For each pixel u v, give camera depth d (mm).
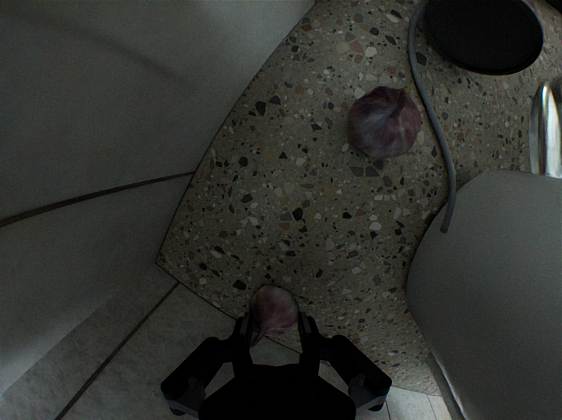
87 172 61
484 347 58
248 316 159
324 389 77
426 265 137
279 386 81
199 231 190
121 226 109
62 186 51
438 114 127
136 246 145
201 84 95
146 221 139
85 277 91
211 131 147
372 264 176
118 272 134
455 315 90
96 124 52
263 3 76
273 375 90
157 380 109
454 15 64
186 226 191
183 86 83
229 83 118
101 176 70
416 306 146
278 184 166
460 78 111
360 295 188
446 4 60
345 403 66
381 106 101
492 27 51
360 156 149
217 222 184
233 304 215
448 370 83
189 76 82
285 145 155
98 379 78
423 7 91
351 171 154
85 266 87
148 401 90
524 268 53
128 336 124
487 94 109
